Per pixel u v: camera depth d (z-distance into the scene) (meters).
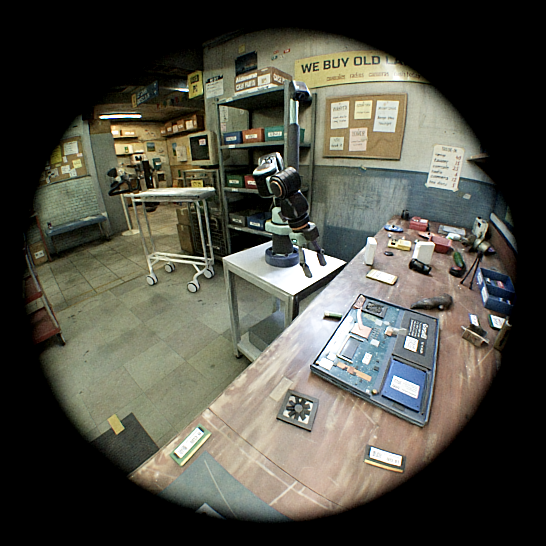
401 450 0.299
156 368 1.316
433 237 1.100
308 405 0.378
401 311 0.595
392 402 0.363
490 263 0.898
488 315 0.564
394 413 0.353
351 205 1.898
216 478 0.276
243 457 0.306
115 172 3.365
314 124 1.776
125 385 1.194
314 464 0.295
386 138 1.514
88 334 1.560
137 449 0.881
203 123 5.849
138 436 0.938
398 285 0.744
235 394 0.404
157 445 0.913
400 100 1.347
